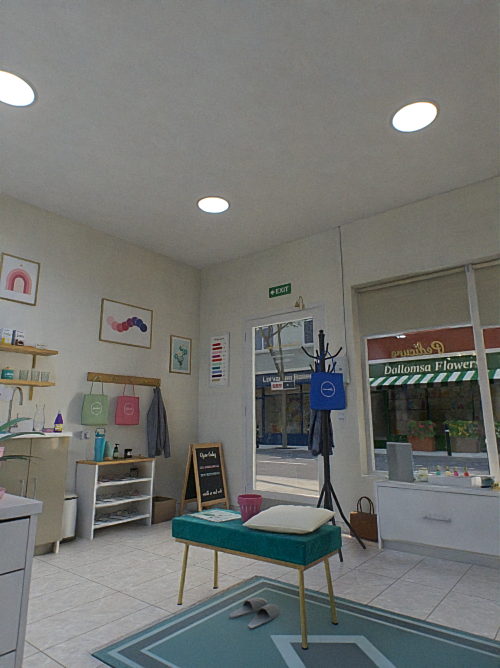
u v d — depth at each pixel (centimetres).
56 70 245.5
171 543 348.6
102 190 371.4
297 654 179.9
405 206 398.8
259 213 413.2
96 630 202.7
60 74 248.3
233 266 527.5
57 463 332.0
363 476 381.7
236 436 480.3
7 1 205.6
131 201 389.9
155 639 192.9
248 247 493.0
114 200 388.1
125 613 220.6
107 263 450.9
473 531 293.5
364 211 410.4
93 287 433.8
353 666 170.9
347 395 404.1
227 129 295.1
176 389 502.4
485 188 356.9
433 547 309.5
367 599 236.6
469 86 258.6
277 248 487.9
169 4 207.2
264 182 360.1
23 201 389.2
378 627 203.3
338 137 303.9
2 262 365.7
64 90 260.2
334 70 246.3
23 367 369.3
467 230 360.4
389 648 184.4
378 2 206.8
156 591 249.2
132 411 441.3
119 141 307.1
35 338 380.7
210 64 241.7
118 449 431.1
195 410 521.8
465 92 263.3
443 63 242.0
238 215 417.0
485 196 355.9
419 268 380.8
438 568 286.4
